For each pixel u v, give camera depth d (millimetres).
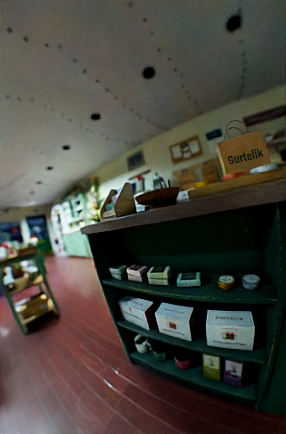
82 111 1403
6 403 338
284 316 231
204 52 869
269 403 244
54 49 629
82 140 2017
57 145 1917
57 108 1223
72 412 363
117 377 553
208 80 1224
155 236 559
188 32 685
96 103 1344
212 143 1944
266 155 391
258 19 512
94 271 2479
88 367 623
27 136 1452
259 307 370
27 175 2494
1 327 967
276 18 469
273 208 238
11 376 497
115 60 874
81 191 3776
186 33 694
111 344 804
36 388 456
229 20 568
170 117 1924
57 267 3201
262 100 1403
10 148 1515
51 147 1908
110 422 331
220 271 436
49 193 4205
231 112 1685
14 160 1821
